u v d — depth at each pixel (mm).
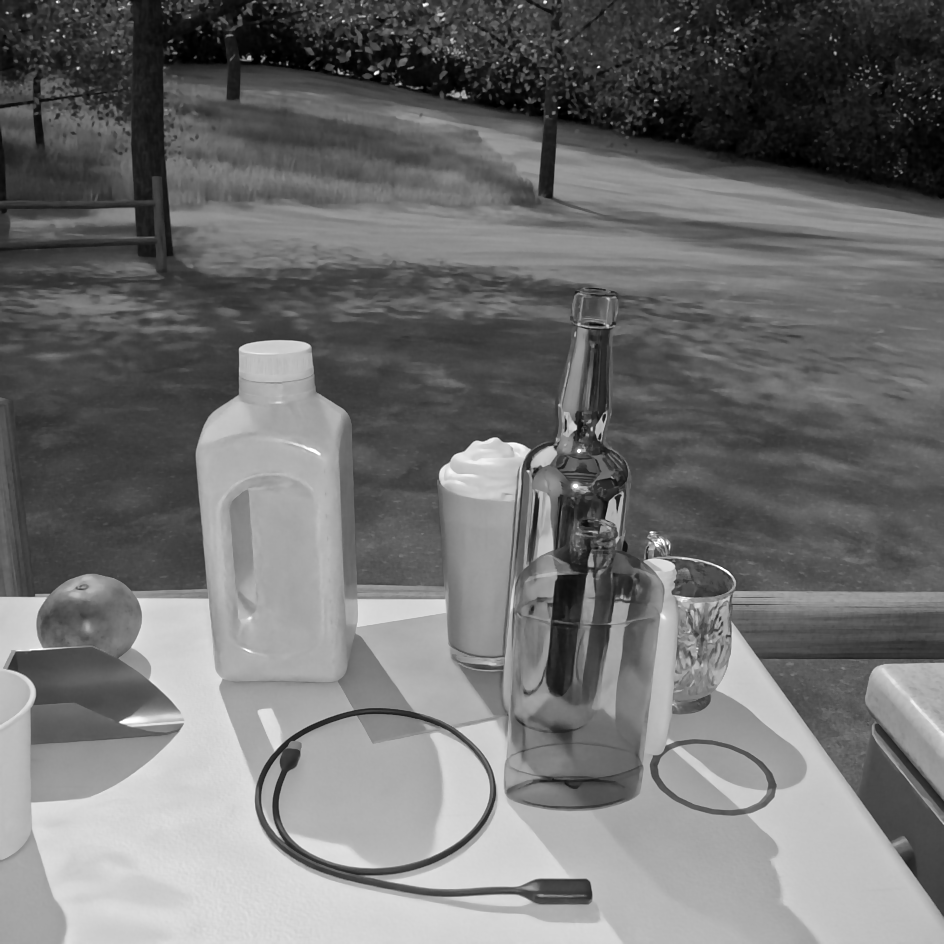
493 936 492
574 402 601
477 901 516
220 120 29927
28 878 515
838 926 505
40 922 485
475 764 637
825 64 44760
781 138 48219
